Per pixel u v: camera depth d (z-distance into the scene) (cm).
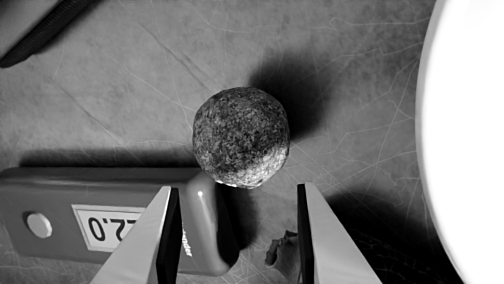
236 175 20.7
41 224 28.8
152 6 23.3
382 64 20.0
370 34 19.8
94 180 26.5
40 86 27.9
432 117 10.8
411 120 20.3
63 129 28.4
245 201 25.1
